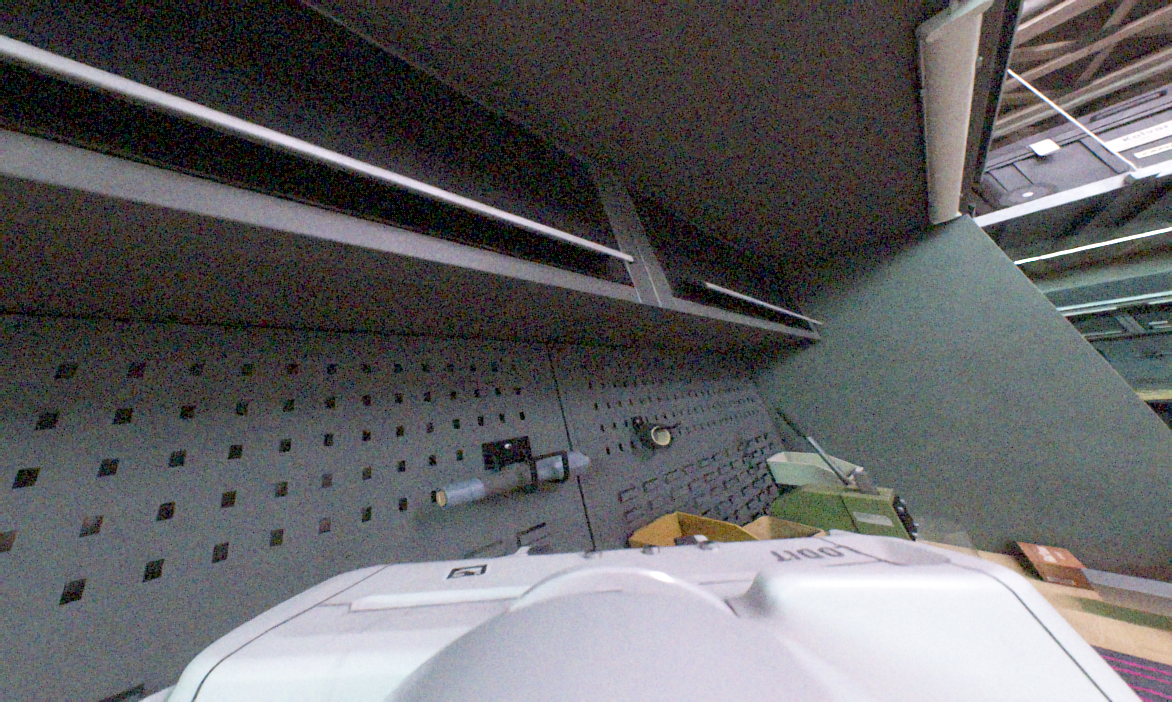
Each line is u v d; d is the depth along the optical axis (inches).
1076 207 57.95
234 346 9.93
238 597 7.90
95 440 7.65
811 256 30.51
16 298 7.10
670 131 14.15
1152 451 18.61
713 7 9.64
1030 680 2.19
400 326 12.27
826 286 30.53
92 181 4.25
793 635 2.42
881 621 2.44
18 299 7.15
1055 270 108.19
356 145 7.20
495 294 9.56
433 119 9.30
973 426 23.45
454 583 3.90
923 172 18.86
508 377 15.61
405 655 2.51
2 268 5.87
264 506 8.84
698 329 18.87
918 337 25.84
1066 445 20.64
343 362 11.56
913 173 18.87
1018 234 68.25
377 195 6.95
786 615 2.50
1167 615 14.95
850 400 28.60
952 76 12.03
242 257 6.18
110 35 5.17
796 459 29.50
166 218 4.87
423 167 8.19
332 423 10.58
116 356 8.41
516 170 10.82
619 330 16.99
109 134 4.61
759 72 11.81
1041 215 59.95
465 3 9.00
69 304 7.65
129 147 4.68
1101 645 14.58
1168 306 89.25
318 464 9.91
